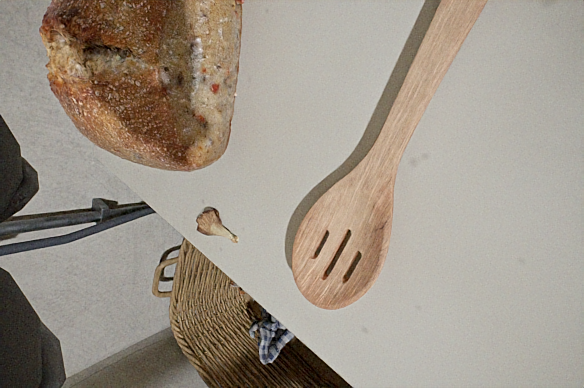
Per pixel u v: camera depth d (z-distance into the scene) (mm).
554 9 127
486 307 151
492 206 145
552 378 138
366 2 173
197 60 196
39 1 403
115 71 190
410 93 150
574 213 128
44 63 432
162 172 330
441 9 140
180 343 729
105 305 694
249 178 246
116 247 649
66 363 684
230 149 257
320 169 203
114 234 632
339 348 207
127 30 183
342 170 193
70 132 491
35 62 425
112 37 183
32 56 420
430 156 160
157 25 181
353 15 179
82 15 187
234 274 269
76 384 696
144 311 799
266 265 243
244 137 245
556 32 127
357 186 173
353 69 182
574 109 125
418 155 164
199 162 224
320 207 189
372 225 172
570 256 130
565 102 127
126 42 184
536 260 137
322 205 188
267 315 730
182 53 190
